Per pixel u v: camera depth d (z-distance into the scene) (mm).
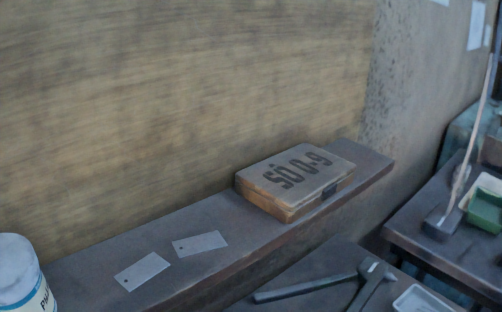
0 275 197
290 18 396
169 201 380
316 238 746
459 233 690
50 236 292
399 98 781
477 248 640
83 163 293
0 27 198
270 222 381
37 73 234
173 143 355
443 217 696
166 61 312
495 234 664
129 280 292
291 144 490
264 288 617
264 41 383
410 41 722
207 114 370
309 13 414
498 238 663
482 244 650
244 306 578
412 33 717
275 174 418
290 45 413
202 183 404
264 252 355
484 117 1273
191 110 354
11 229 260
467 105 1419
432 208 777
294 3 390
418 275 1344
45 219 283
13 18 203
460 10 938
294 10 395
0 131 228
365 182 465
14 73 221
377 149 792
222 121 388
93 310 258
